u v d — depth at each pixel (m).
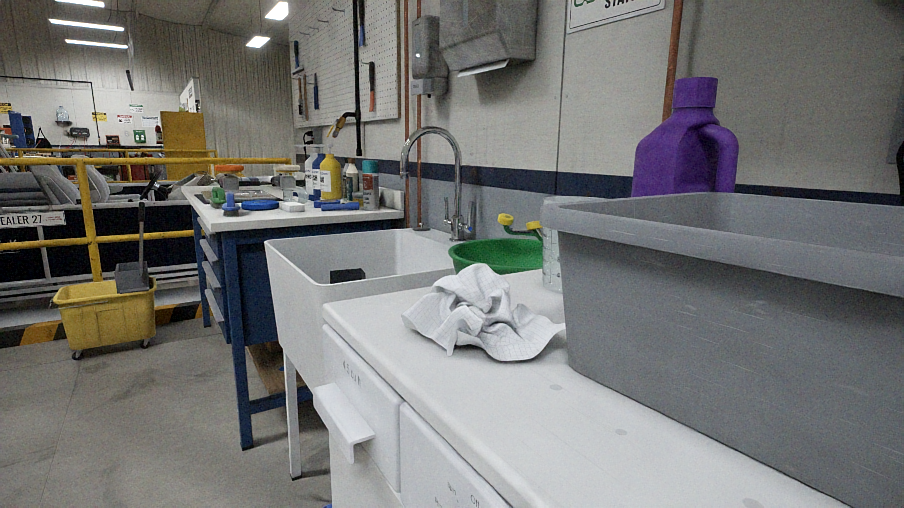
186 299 4.527
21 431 1.962
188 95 10.512
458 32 1.307
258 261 1.805
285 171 2.716
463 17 1.279
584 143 1.139
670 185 0.691
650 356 0.342
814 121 0.743
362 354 0.474
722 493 0.267
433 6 1.643
